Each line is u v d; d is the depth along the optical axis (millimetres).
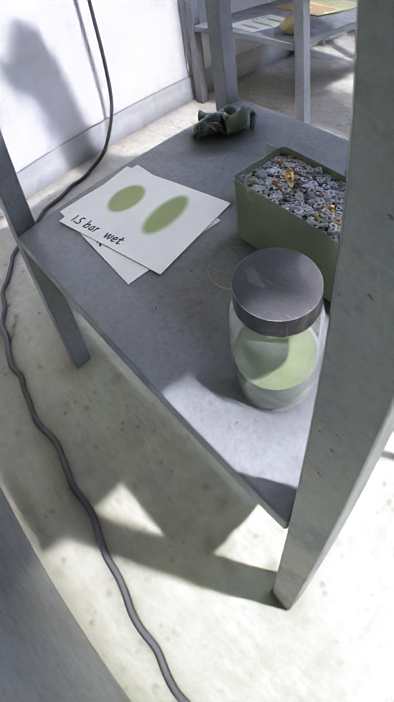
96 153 1358
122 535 617
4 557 446
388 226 104
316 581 532
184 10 1288
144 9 1191
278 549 570
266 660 479
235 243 508
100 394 780
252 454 348
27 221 597
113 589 567
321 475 217
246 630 508
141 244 530
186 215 552
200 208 557
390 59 77
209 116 654
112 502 651
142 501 646
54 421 758
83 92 1213
